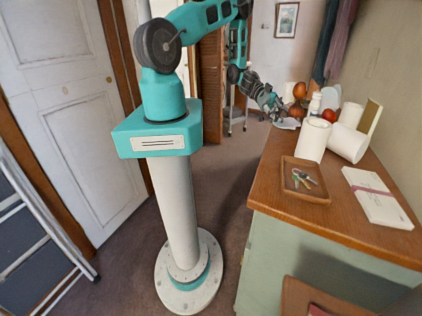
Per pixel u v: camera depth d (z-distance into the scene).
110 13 0.817
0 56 0.475
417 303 0.240
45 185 0.693
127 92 1.034
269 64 2.794
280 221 0.332
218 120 2.063
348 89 0.848
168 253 0.910
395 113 0.427
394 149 0.410
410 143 0.350
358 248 0.250
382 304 0.289
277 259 0.392
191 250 0.770
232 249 1.071
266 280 0.462
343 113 0.556
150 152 0.440
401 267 0.236
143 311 0.790
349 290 0.319
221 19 0.476
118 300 0.822
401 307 0.272
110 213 1.103
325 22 1.252
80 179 0.872
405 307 0.263
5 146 0.538
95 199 0.978
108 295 0.837
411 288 0.240
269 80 2.913
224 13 0.488
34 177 0.645
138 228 1.198
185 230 0.676
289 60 2.612
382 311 0.320
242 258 0.469
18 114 0.565
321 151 0.393
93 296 0.825
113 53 0.889
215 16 0.469
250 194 0.341
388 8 0.513
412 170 0.331
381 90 0.520
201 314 0.788
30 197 0.591
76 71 0.746
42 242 0.717
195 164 1.875
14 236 0.538
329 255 0.306
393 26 0.475
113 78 0.940
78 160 0.841
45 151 0.685
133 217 1.278
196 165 1.858
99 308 0.783
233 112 2.373
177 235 0.676
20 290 0.548
